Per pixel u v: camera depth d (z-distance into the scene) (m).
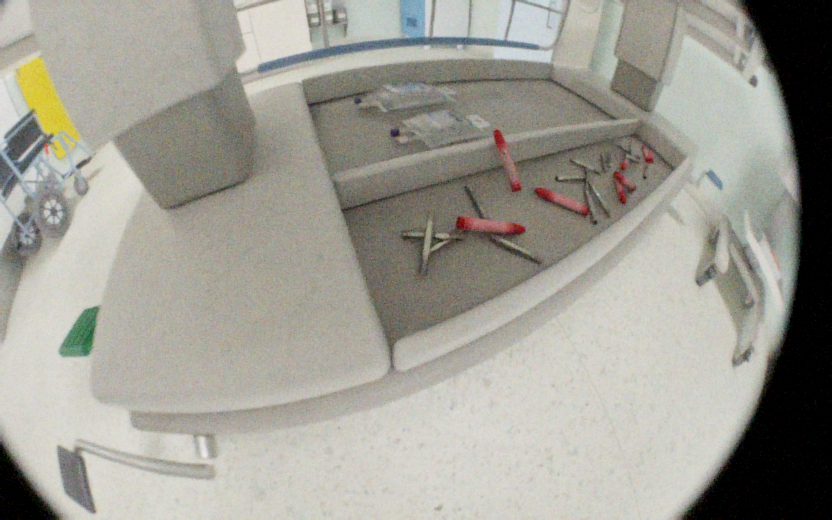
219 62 0.144
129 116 0.124
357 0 1.791
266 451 0.290
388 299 0.212
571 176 0.289
